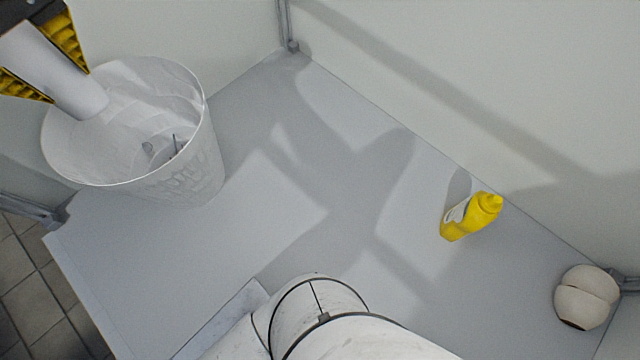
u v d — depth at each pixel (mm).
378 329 123
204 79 794
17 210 617
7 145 549
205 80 799
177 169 481
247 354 353
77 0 485
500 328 597
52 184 667
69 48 349
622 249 575
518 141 577
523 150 583
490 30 472
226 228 688
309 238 677
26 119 544
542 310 610
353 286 632
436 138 746
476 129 633
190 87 573
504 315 607
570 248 664
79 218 701
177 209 709
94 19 520
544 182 599
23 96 340
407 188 728
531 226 686
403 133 796
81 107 409
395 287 631
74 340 1344
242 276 642
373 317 160
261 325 380
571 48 411
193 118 668
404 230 683
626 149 448
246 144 785
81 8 496
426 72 625
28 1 273
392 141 786
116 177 590
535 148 561
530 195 650
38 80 363
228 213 704
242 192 726
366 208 707
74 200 720
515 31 447
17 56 337
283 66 902
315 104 840
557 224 652
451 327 598
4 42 323
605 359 551
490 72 521
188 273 646
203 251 666
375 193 723
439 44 556
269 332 308
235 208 709
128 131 635
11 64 340
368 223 691
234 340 373
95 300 626
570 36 402
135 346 587
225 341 381
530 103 507
